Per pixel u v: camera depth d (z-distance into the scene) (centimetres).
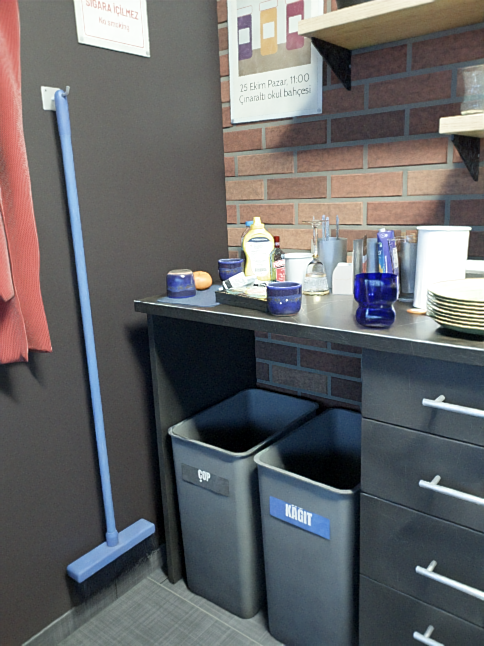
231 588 152.9
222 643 145.8
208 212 175.4
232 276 162.5
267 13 156.6
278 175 166.7
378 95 142.3
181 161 163.5
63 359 139.3
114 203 146.0
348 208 154.3
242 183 175.6
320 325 111.1
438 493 103.8
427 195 140.1
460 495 96.5
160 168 157.3
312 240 151.2
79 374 143.7
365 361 107.5
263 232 162.0
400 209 145.0
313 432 157.2
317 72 151.0
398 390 104.4
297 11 150.8
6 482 130.9
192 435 162.8
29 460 135.1
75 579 143.4
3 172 116.7
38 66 125.0
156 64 151.8
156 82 152.5
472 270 126.8
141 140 150.7
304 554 132.0
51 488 141.1
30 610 140.5
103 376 150.0
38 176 128.1
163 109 155.6
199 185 170.7
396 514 110.6
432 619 110.6
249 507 144.3
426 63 133.5
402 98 138.6
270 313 123.5
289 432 155.8
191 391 163.9
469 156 124.6
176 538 166.4
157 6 149.7
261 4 157.2
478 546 101.1
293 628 140.7
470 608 104.8
